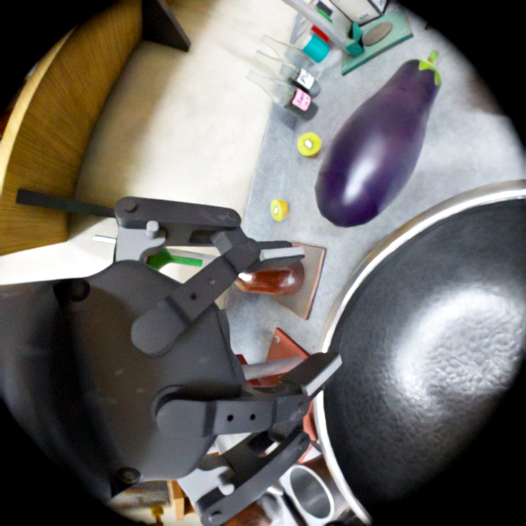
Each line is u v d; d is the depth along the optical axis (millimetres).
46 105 110
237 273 76
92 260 305
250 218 440
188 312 54
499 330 75
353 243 256
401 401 126
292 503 194
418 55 135
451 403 91
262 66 385
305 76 327
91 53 130
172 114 324
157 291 57
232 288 450
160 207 68
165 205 70
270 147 429
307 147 338
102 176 287
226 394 54
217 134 380
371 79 225
